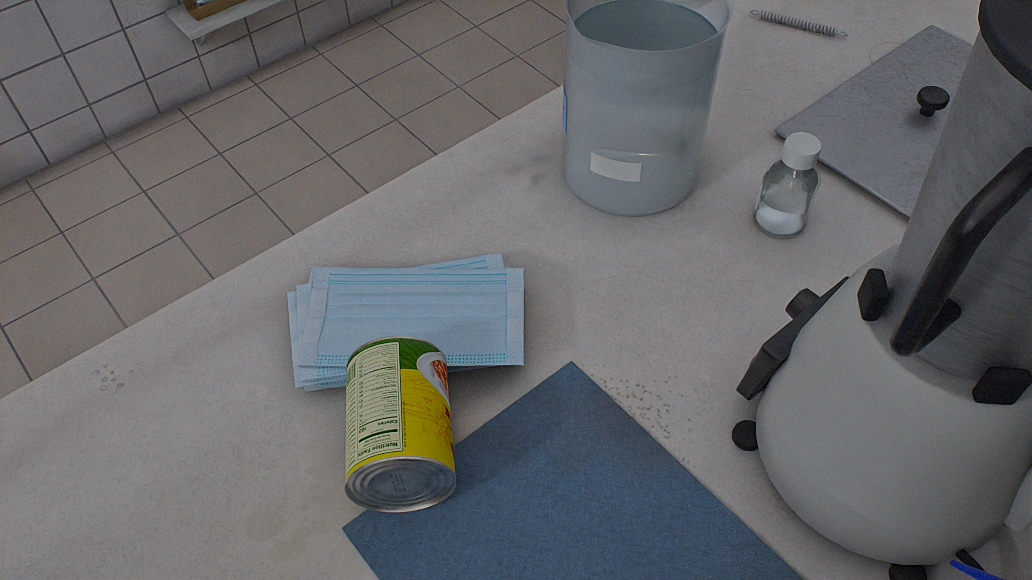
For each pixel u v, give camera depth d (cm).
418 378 60.5
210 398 68.3
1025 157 35.4
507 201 81.2
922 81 89.5
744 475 63.3
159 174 214.6
